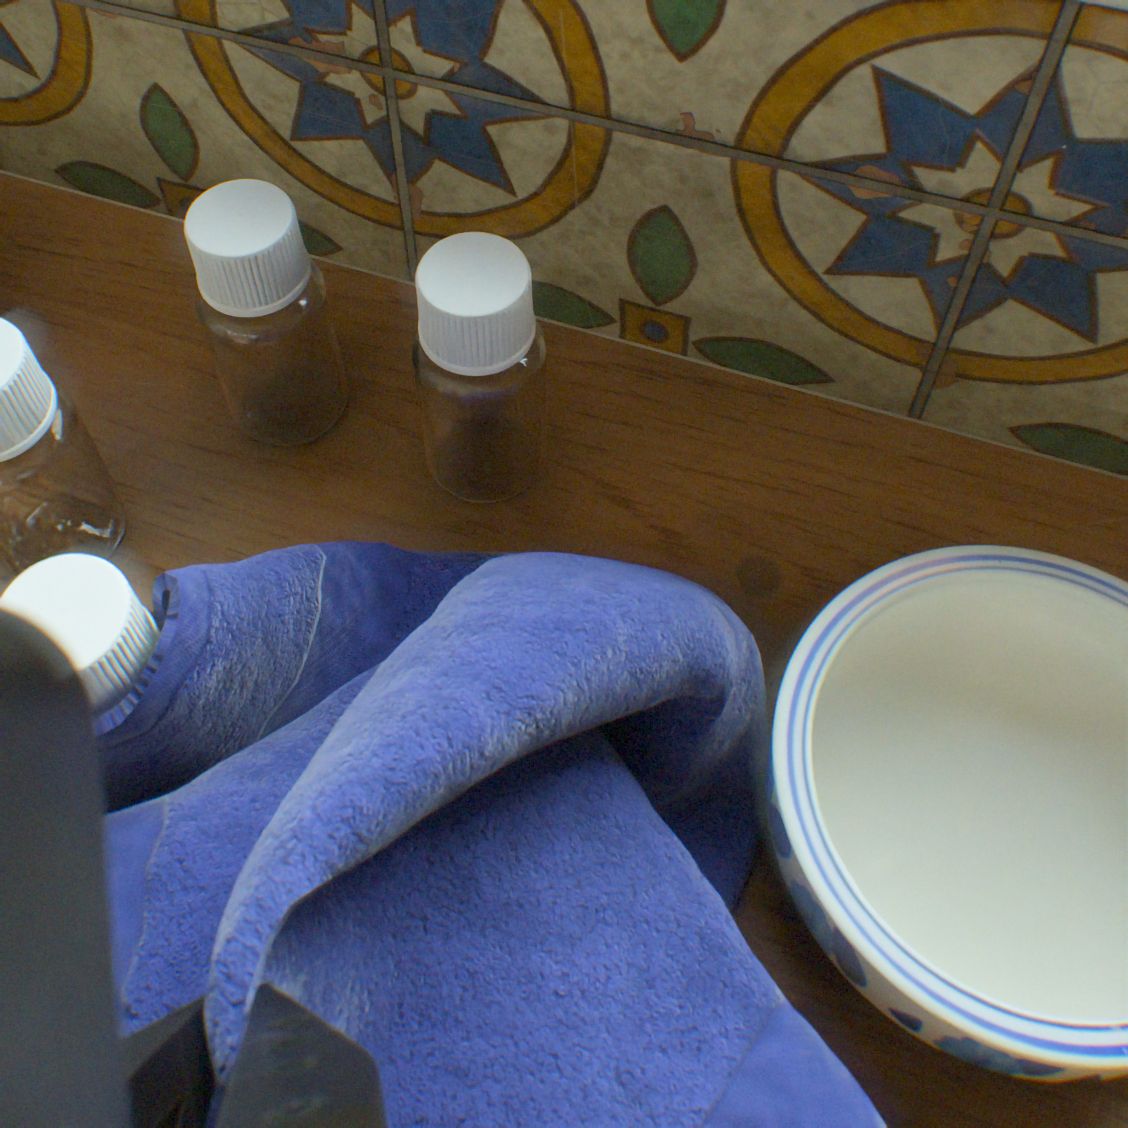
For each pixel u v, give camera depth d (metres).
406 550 0.365
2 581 0.386
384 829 0.228
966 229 0.400
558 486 0.401
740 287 0.457
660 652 0.279
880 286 0.432
